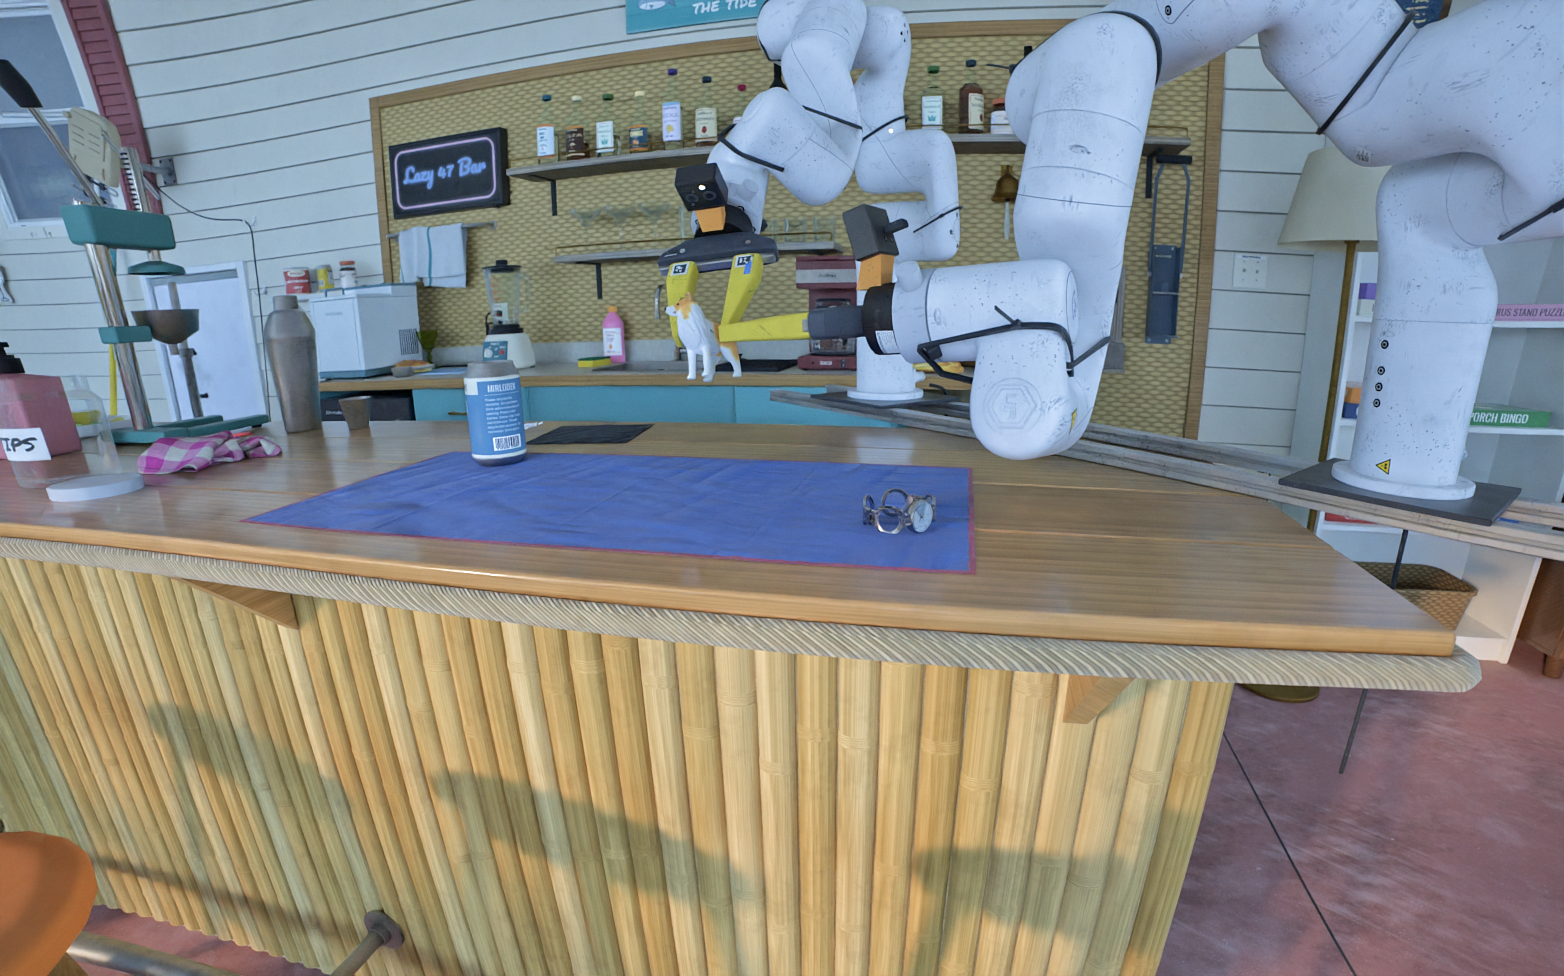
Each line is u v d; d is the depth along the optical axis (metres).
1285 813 1.495
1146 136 1.986
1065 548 0.539
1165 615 0.417
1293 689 1.983
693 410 2.214
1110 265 0.514
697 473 0.787
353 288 2.593
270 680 0.909
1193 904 1.268
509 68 2.541
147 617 0.933
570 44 2.464
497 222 2.701
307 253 2.951
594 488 0.728
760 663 0.718
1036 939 0.746
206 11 2.726
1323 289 2.087
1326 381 2.074
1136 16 0.465
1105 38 0.444
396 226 2.798
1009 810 0.706
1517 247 1.995
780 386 2.129
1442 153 0.477
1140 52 0.446
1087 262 0.517
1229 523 0.594
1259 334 2.270
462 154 2.599
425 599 0.504
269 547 0.555
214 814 1.048
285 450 0.998
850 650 0.440
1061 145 0.469
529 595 0.501
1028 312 0.500
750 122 0.727
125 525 0.619
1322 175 1.609
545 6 2.442
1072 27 0.459
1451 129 0.445
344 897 1.013
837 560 0.518
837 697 0.722
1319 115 0.521
